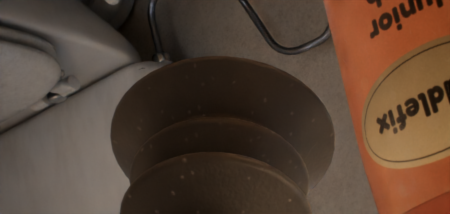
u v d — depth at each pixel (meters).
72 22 1.642
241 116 0.140
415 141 0.356
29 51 1.548
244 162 0.132
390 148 0.364
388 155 0.365
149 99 0.142
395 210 0.364
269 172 0.132
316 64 1.758
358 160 1.697
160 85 0.141
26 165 1.833
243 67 0.140
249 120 0.140
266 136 0.137
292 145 0.143
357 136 0.381
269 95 0.140
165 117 0.141
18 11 1.564
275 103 0.141
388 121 0.365
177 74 0.141
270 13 1.817
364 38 0.374
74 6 1.675
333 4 0.389
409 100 0.359
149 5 1.855
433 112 0.353
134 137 0.145
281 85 0.141
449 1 0.354
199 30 1.895
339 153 1.717
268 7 1.821
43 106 1.722
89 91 1.778
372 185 0.375
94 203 1.739
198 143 0.136
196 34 1.898
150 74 0.142
